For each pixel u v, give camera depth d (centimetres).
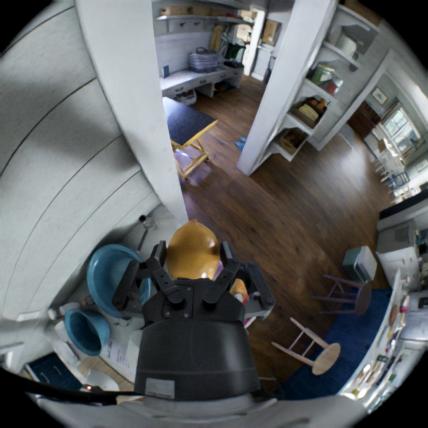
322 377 52.3
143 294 41.3
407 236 77.6
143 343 5.5
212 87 203.7
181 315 8.7
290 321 115.4
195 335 5.5
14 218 9.3
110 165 24.6
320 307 119.9
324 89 57.6
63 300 33.6
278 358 98.0
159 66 143.4
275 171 175.3
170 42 114.6
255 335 110.3
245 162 153.2
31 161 9.4
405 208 99.3
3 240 7.1
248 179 167.4
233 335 6.0
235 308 9.6
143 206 46.2
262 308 9.9
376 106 172.1
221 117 203.6
